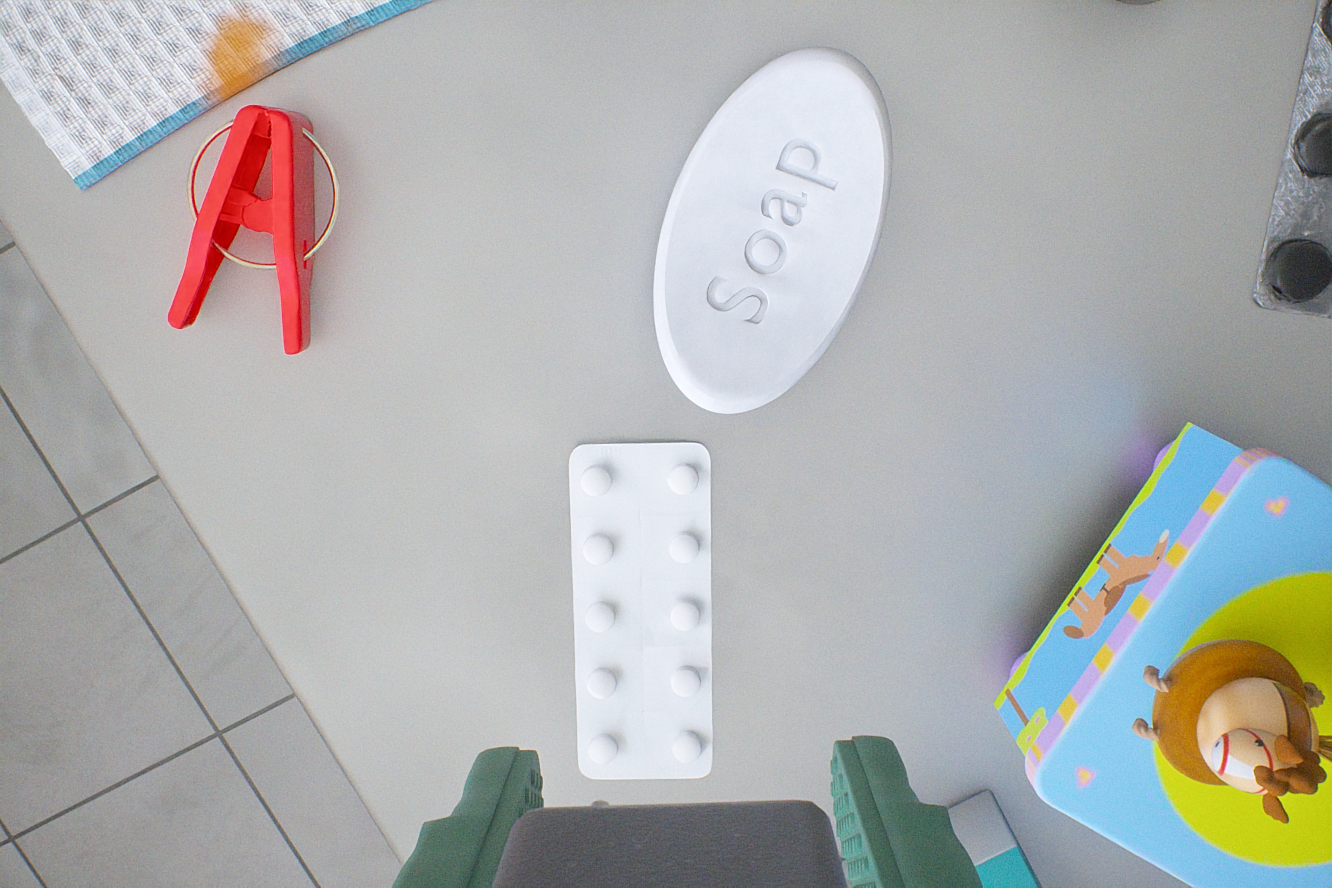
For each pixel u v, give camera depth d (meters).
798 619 0.376
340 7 0.340
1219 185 0.352
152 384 0.362
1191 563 0.305
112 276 0.356
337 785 1.313
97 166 0.348
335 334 0.359
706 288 0.330
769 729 0.382
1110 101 0.347
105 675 1.290
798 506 0.369
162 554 1.266
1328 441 0.366
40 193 0.352
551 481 0.368
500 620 0.376
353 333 0.359
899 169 0.351
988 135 0.349
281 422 0.364
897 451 0.366
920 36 0.344
